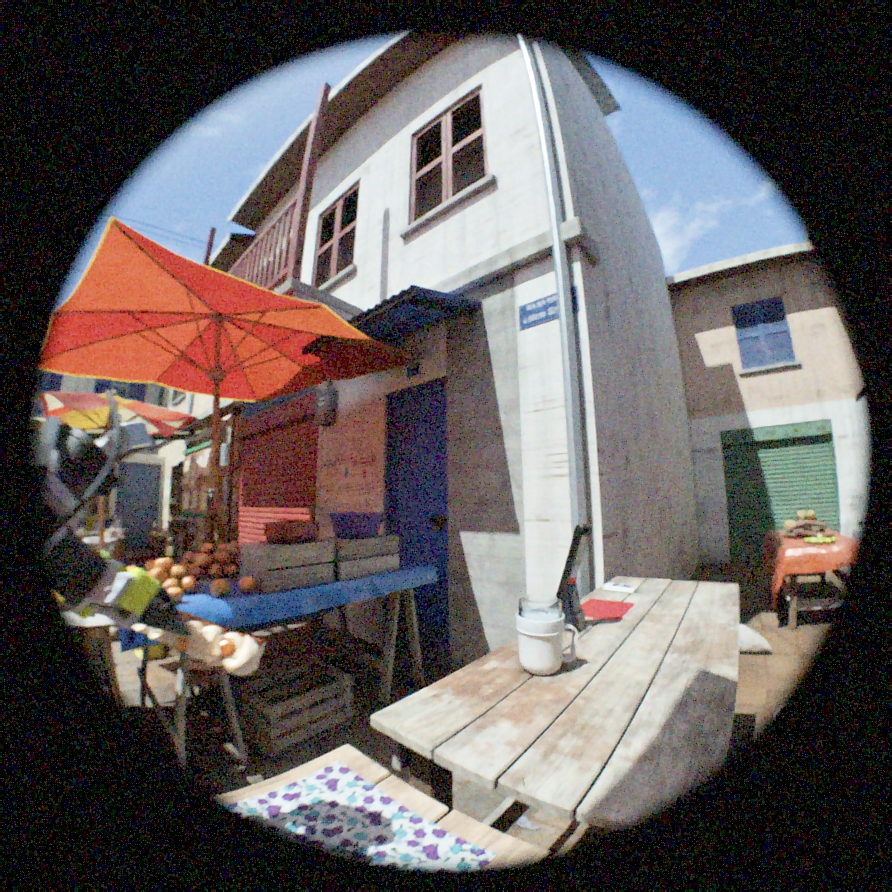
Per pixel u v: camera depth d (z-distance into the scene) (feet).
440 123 10.501
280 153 14.941
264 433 15.960
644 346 11.546
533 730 1.803
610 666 2.532
